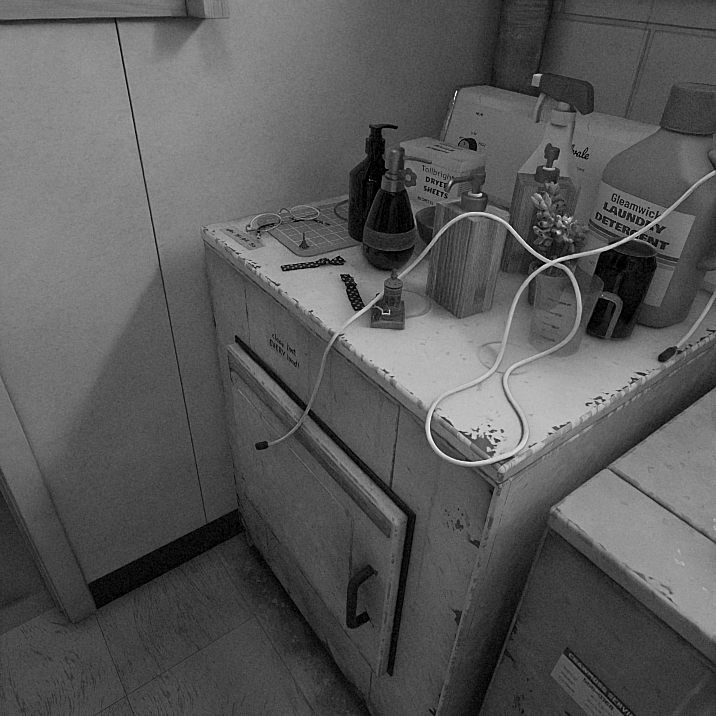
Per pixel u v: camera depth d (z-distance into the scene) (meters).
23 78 0.775
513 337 0.722
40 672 1.235
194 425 1.264
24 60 0.766
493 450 0.554
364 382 0.695
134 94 0.867
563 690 0.573
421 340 0.708
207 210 1.032
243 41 0.926
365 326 0.730
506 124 1.080
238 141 1.004
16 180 0.828
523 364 0.674
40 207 0.864
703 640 0.412
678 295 0.722
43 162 0.838
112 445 1.157
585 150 0.968
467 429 0.578
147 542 1.353
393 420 0.669
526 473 0.572
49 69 0.787
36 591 1.388
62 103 0.816
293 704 1.202
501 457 0.539
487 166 1.123
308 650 1.295
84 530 1.220
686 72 0.998
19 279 0.896
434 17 1.125
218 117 0.962
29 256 0.889
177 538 1.410
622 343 0.720
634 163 0.704
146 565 1.385
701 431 0.589
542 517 0.674
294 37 0.974
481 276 0.731
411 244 0.837
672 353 0.692
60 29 0.773
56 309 0.954
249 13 0.911
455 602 0.690
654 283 0.720
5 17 0.722
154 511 1.318
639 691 0.487
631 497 0.512
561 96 0.824
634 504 0.506
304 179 1.126
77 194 0.887
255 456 1.050
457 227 0.704
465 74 1.245
